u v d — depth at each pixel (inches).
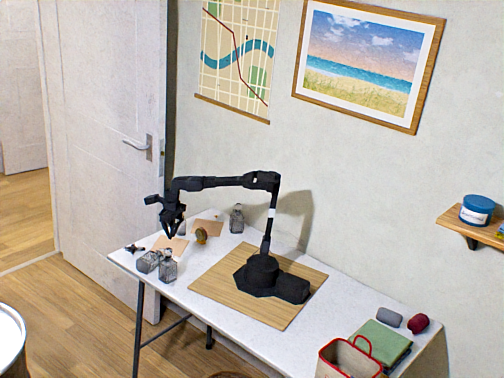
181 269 86.73
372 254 86.46
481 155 71.64
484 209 68.27
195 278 85.03
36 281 129.24
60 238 138.43
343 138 83.47
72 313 120.79
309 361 72.04
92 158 116.19
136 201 110.45
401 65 73.74
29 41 161.44
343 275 89.74
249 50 89.52
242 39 89.76
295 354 72.86
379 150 80.31
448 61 70.75
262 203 97.91
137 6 93.81
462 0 67.83
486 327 78.42
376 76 76.35
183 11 96.14
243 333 75.32
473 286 77.71
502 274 74.69
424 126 75.09
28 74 164.81
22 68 163.07
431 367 86.04
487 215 68.86
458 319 80.69
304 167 89.69
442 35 70.32
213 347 115.51
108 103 106.89
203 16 93.48
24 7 157.34
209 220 100.40
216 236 96.10
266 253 81.01
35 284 128.28
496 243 66.85
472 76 69.53
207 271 86.25
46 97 122.50
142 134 103.14
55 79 116.21
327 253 92.02
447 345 83.12
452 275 79.14
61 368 107.36
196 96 99.60
